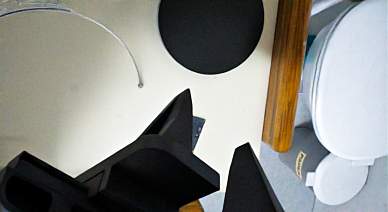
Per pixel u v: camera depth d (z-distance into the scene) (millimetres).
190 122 146
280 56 289
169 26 260
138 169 97
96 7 254
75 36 256
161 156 92
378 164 1144
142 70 276
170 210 106
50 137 272
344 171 1107
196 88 292
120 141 288
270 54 302
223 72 282
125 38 266
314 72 807
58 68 259
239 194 183
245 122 314
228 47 277
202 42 271
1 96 254
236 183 188
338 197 1134
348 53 765
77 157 282
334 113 802
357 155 858
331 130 814
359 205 1230
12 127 262
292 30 273
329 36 770
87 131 278
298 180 1438
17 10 198
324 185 1104
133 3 260
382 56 789
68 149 278
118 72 272
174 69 283
